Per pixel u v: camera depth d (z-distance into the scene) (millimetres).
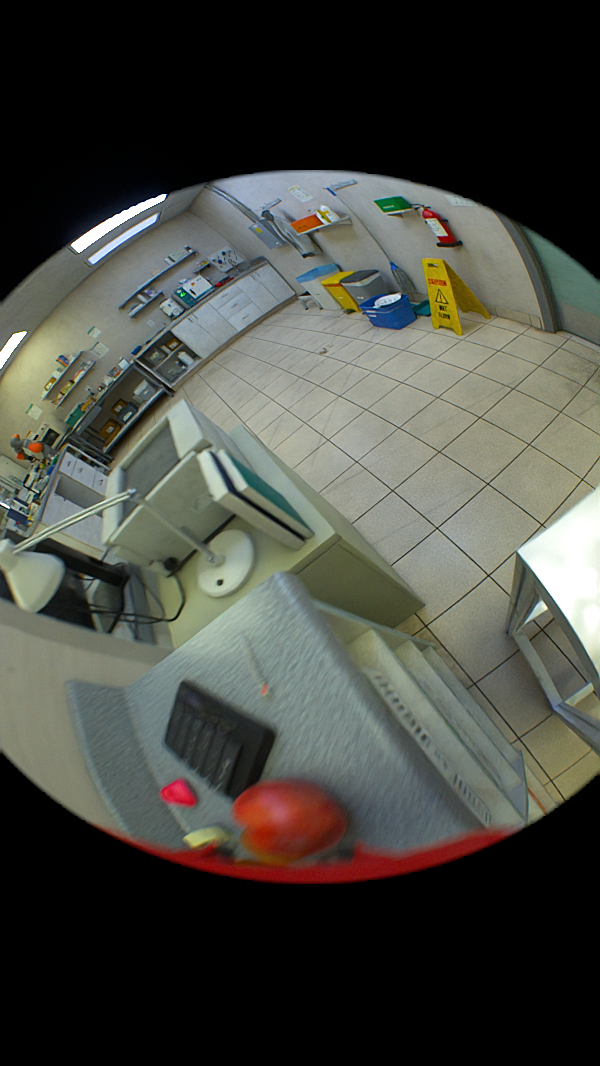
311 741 232
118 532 622
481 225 785
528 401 1236
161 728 318
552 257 675
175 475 600
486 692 846
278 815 142
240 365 3245
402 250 1578
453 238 1063
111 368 3782
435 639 1037
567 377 1147
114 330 3365
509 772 428
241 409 2604
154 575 936
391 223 1282
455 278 1380
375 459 1569
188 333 3529
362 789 186
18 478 3658
